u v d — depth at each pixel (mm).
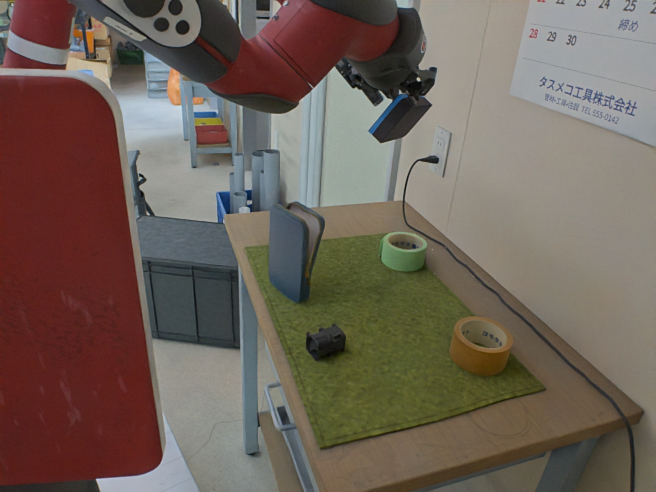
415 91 772
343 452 691
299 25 512
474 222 1192
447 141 1253
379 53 596
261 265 1111
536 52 940
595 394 824
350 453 691
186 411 1881
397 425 735
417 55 615
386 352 878
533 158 984
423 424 743
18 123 131
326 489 639
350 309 986
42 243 146
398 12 601
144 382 182
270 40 521
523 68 977
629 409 798
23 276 150
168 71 6200
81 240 149
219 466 1681
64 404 176
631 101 763
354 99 2399
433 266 1167
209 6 430
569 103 879
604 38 797
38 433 181
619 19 767
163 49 430
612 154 811
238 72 485
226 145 4206
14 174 136
